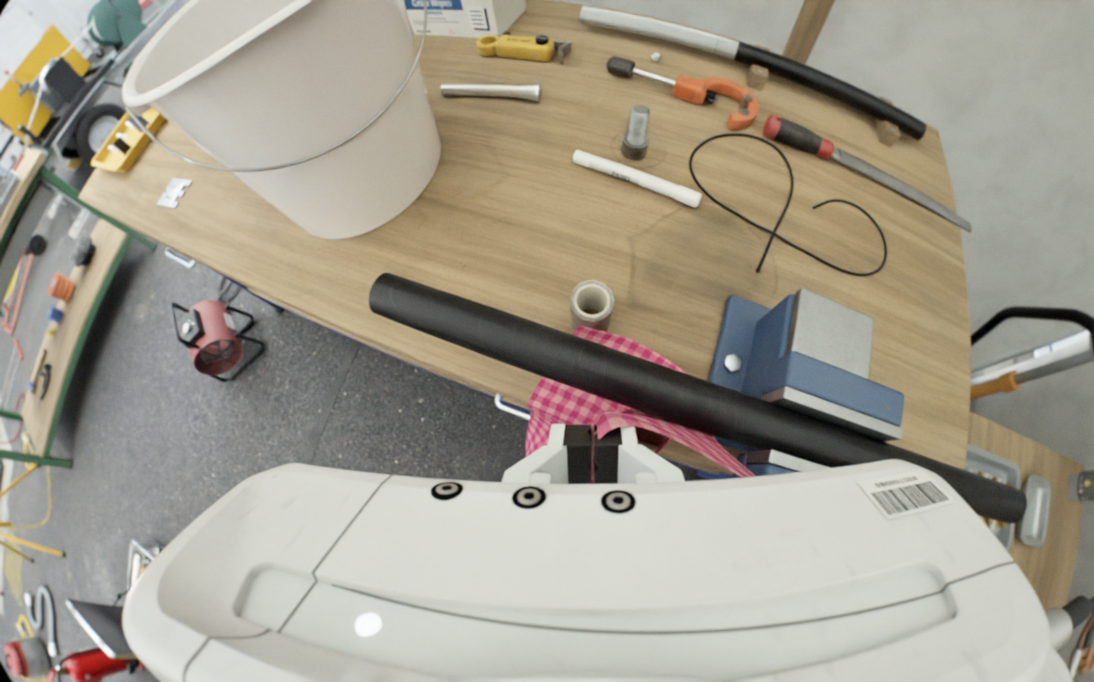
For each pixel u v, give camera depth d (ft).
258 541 0.225
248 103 0.666
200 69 0.501
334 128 0.884
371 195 1.190
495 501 0.289
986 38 1.032
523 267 1.284
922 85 1.500
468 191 1.388
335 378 4.156
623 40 1.675
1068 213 1.417
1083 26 0.567
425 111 1.203
